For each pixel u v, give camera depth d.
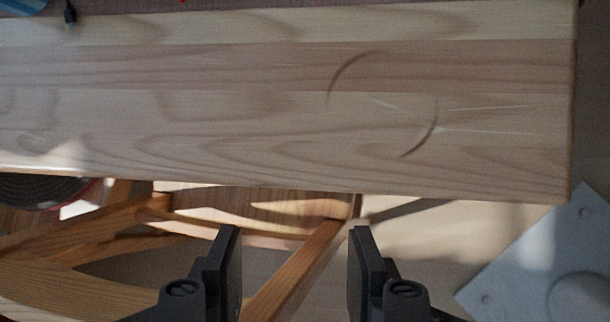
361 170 0.438
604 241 1.045
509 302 1.087
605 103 1.063
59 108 0.517
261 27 0.465
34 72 0.526
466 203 1.127
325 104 0.448
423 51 0.428
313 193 0.749
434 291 1.138
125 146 0.497
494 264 1.096
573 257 1.058
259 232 0.686
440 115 0.423
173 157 0.483
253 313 0.399
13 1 0.492
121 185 0.878
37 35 0.527
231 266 0.149
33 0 0.505
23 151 0.527
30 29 0.529
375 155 0.435
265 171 0.460
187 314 0.118
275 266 1.233
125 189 0.895
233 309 0.155
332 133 0.445
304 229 0.751
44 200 0.835
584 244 1.054
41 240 0.537
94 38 0.509
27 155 0.525
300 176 0.451
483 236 1.116
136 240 0.985
